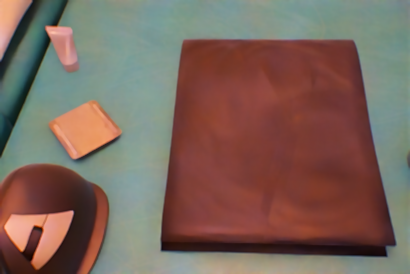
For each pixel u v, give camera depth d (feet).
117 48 1.753
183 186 1.237
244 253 1.188
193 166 1.273
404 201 1.267
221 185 1.235
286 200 1.200
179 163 1.280
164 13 1.885
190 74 1.457
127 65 1.686
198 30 1.801
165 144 1.435
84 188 1.224
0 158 1.580
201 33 1.788
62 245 1.086
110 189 1.336
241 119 1.361
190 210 1.196
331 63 1.467
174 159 1.288
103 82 1.634
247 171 1.258
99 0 1.976
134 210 1.286
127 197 1.315
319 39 1.566
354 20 1.799
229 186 1.232
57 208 1.101
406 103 1.503
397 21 1.783
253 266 1.164
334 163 1.267
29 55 1.807
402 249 1.177
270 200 1.202
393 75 1.590
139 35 1.798
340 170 1.252
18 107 1.692
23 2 1.778
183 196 1.220
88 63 1.709
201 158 1.288
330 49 1.507
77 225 1.144
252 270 1.157
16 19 1.745
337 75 1.439
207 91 1.417
